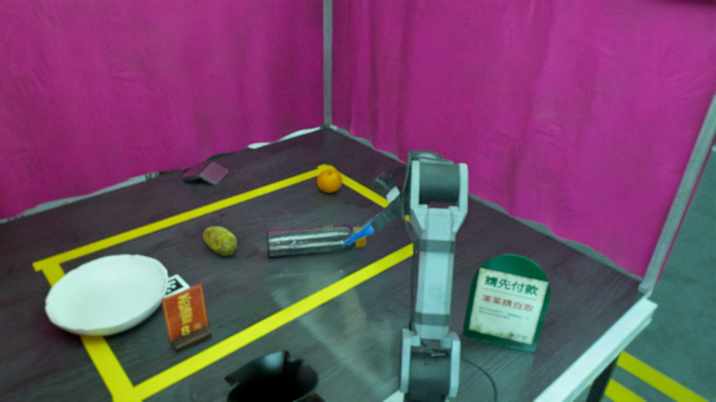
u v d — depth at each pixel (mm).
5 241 1273
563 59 1209
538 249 1315
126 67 1421
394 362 985
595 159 1233
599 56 1144
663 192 1131
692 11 988
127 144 1513
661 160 1115
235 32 1581
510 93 1349
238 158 1700
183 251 1261
